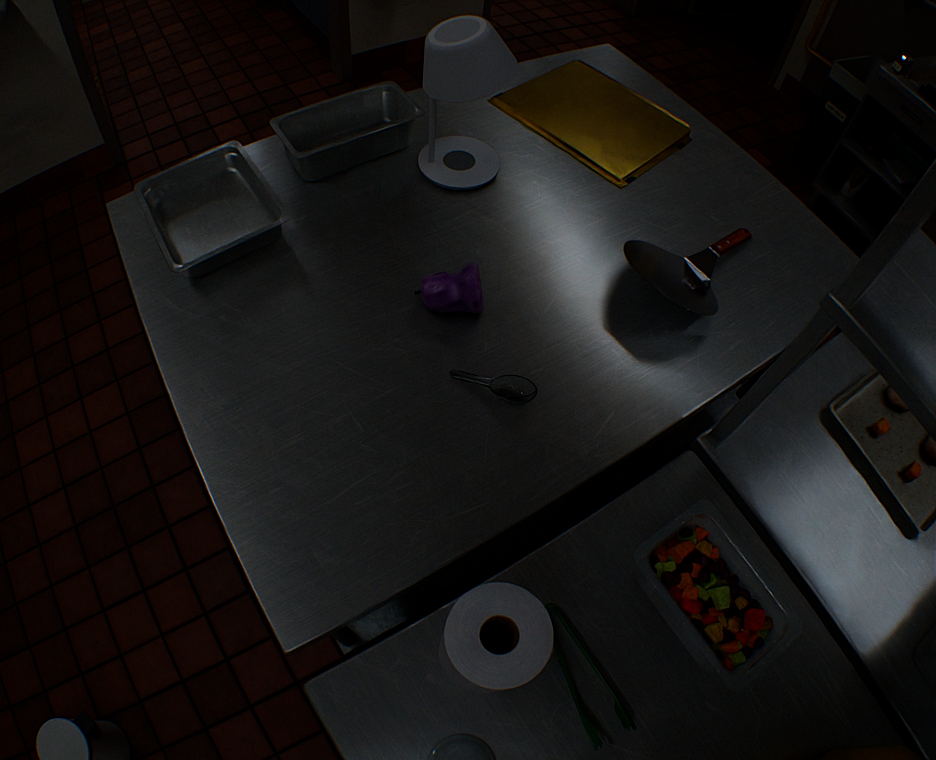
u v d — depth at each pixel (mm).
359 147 1307
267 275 1178
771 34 3852
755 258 1309
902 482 1041
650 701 829
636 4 3604
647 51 3434
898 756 607
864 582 936
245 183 1306
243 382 1054
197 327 1105
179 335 1093
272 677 1586
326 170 1308
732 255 1306
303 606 869
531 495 988
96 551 1709
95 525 1752
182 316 1115
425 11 2901
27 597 1600
